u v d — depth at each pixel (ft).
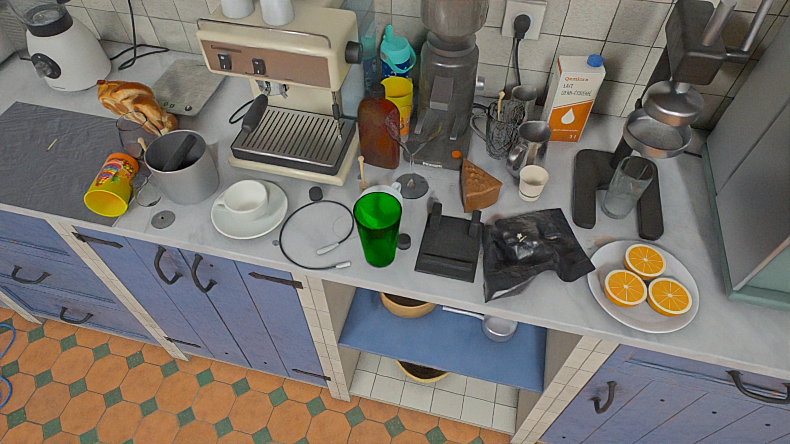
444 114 3.680
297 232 3.441
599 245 3.355
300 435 5.428
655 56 3.678
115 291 4.702
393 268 3.255
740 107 3.319
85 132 4.072
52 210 3.570
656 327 2.926
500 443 5.362
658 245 3.351
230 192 3.449
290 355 4.909
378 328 4.470
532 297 3.117
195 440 5.406
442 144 3.860
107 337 6.150
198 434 5.443
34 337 6.158
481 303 3.094
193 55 4.731
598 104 4.108
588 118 4.139
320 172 3.594
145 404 5.646
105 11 4.621
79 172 3.798
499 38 3.868
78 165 3.843
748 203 2.995
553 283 3.177
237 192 3.503
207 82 4.380
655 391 3.583
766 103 3.012
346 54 3.082
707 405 3.552
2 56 4.608
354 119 3.939
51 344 6.100
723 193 3.322
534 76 4.051
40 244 4.322
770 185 2.806
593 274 3.151
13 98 4.356
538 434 4.921
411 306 4.588
